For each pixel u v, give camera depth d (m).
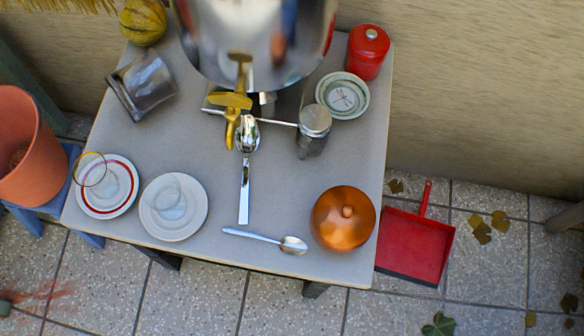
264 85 0.561
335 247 0.594
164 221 0.653
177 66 0.768
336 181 0.691
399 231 1.292
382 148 0.715
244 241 0.651
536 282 1.237
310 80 0.762
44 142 0.889
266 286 1.227
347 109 0.731
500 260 1.264
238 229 0.651
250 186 0.684
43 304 1.179
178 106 0.736
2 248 1.237
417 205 1.329
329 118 0.635
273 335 1.174
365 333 1.180
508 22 0.696
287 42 0.489
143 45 0.757
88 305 1.185
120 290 1.207
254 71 0.530
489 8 0.679
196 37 0.498
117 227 0.653
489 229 1.300
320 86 0.735
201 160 0.699
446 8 0.706
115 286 1.211
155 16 0.725
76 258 1.238
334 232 0.583
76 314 1.173
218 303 1.204
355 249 0.605
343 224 0.582
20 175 0.837
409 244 1.277
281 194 0.680
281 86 0.575
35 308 1.172
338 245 0.582
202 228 0.657
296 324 1.187
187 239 0.649
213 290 1.218
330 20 0.520
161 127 0.720
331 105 0.733
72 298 1.190
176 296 1.208
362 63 0.712
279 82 0.563
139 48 0.783
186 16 0.471
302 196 0.680
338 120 0.732
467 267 1.256
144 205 0.653
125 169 0.676
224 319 1.188
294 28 0.470
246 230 0.657
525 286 1.232
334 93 0.743
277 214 0.668
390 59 0.785
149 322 1.176
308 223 0.664
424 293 1.226
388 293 1.226
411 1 0.711
